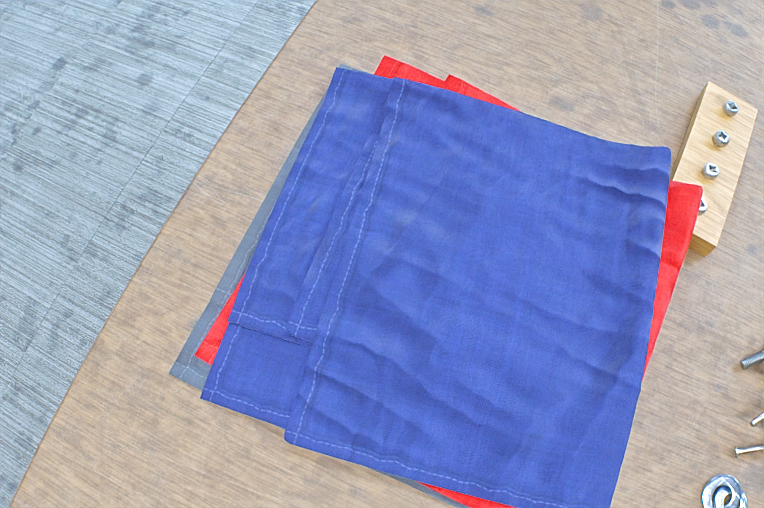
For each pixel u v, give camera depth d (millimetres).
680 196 350
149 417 323
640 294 332
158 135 1415
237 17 1536
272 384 326
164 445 318
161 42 1505
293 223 354
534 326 334
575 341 331
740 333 350
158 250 354
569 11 424
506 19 418
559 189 361
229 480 314
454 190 358
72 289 1285
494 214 354
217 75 1474
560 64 407
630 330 327
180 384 329
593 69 408
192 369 331
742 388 339
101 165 1385
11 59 1484
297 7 1552
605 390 321
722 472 322
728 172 370
